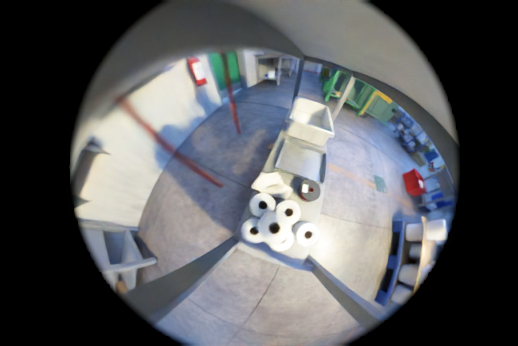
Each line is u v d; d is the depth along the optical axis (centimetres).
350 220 52.7
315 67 406.7
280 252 35.1
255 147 87.7
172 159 85.2
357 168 75.0
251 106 127.8
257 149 86.6
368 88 96.4
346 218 54.0
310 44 12.7
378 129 120.9
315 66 400.1
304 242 29.7
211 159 82.7
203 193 67.2
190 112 91.5
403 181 59.2
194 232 51.7
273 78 175.2
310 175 53.9
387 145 96.9
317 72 412.1
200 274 10.0
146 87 28.2
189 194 66.3
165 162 80.7
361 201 58.7
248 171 76.2
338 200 61.9
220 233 53.4
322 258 42.0
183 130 93.0
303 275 37.1
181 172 76.6
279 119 109.0
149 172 61.1
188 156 85.9
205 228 54.2
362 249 37.8
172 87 52.7
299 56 29.0
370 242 38.6
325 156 56.8
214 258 18.0
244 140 92.5
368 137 101.6
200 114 108.2
